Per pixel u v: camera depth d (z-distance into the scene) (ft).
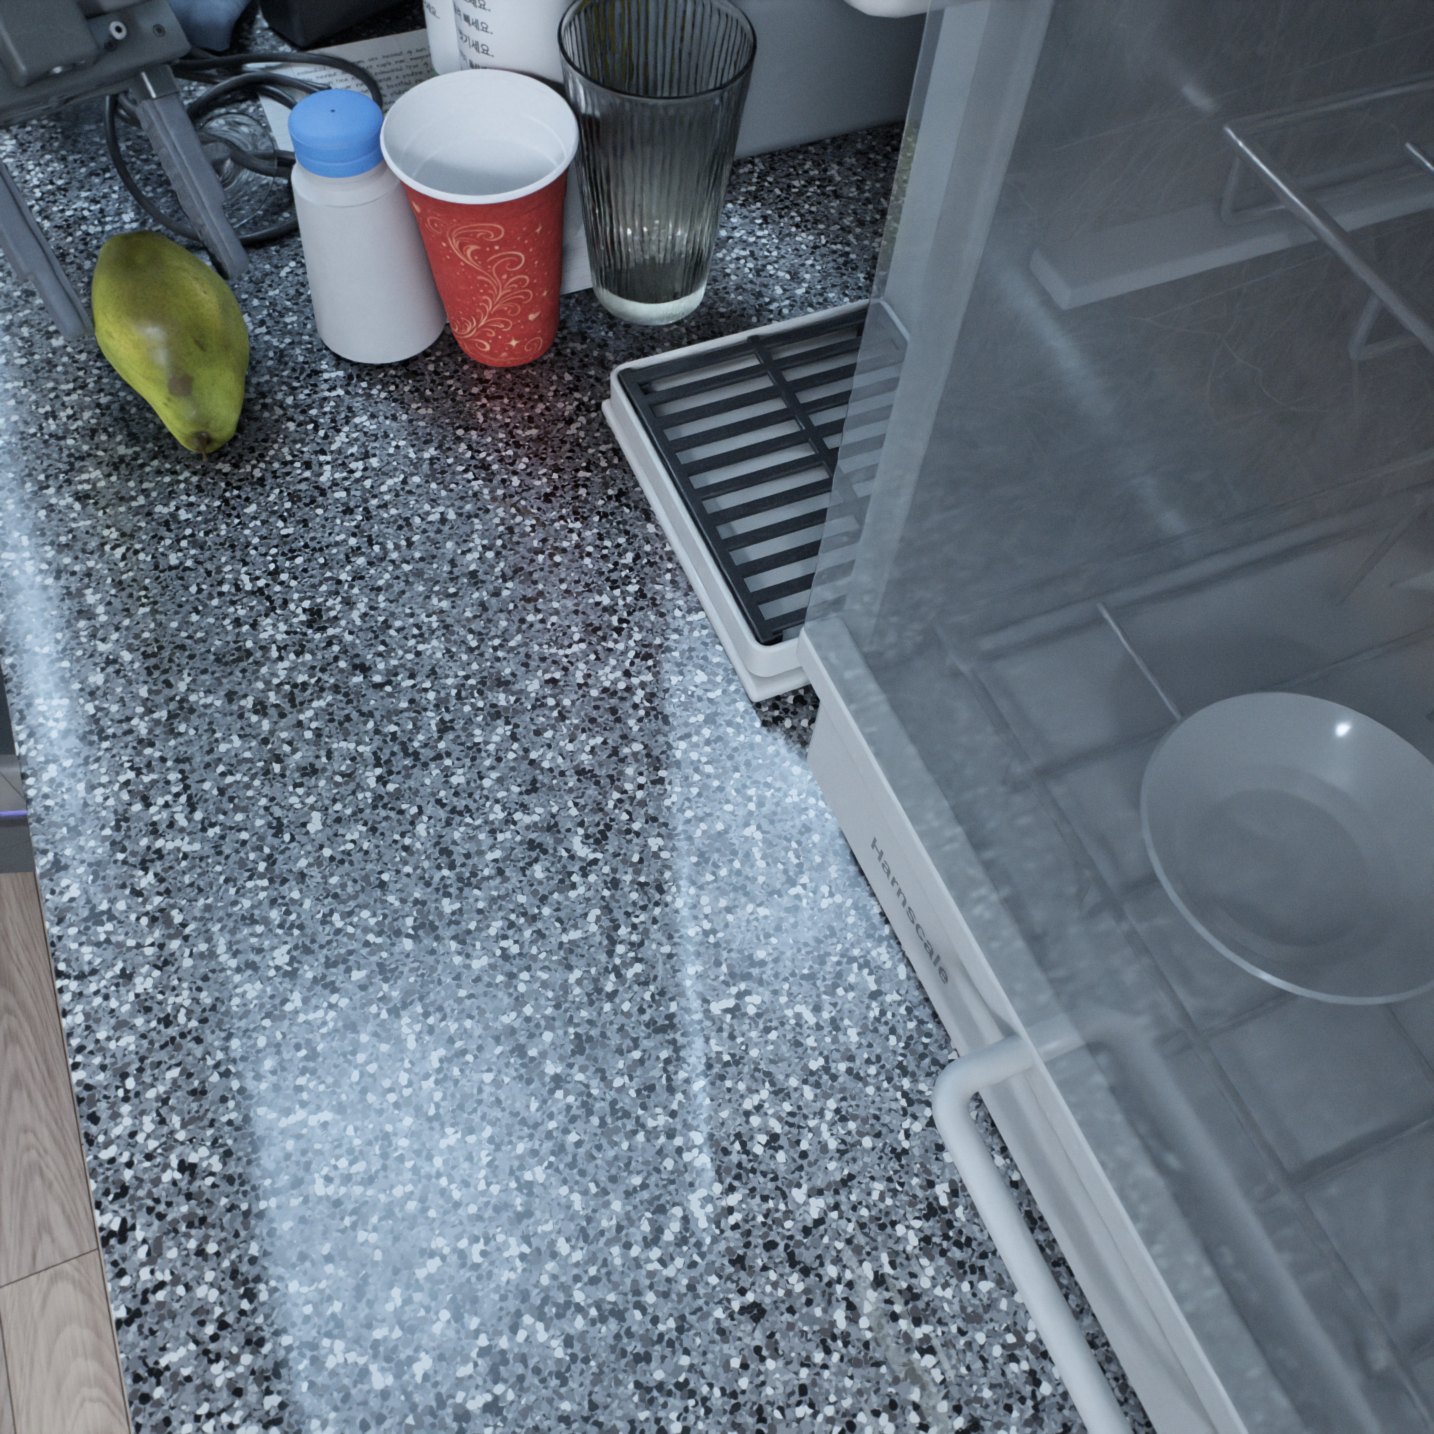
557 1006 1.444
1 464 1.818
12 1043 4.145
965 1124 1.090
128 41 1.656
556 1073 1.405
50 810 1.543
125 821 1.540
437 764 1.597
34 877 4.443
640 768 1.606
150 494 1.801
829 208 2.183
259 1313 1.270
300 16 2.299
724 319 2.032
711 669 1.687
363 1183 1.338
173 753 1.590
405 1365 1.252
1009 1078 1.236
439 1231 1.316
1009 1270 1.043
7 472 1.811
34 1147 3.982
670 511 1.720
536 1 1.708
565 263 2.080
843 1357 1.271
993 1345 1.282
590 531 1.799
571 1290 1.293
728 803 1.586
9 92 1.593
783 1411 1.245
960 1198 1.354
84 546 1.750
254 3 2.425
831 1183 1.357
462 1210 1.328
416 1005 1.438
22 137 2.194
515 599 1.733
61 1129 4.013
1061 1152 1.174
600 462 1.866
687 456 1.805
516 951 1.475
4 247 1.685
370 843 1.538
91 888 1.494
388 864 1.525
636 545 1.789
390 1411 1.231
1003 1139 1.388
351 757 1.598
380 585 1.736
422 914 1.494
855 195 2.204
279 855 1.525
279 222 2.108
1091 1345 1.286
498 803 1.573
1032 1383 1.266
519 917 1.497
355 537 1.777
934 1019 1.454
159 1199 1.321
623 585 1.753
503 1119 1.377
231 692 1.639
